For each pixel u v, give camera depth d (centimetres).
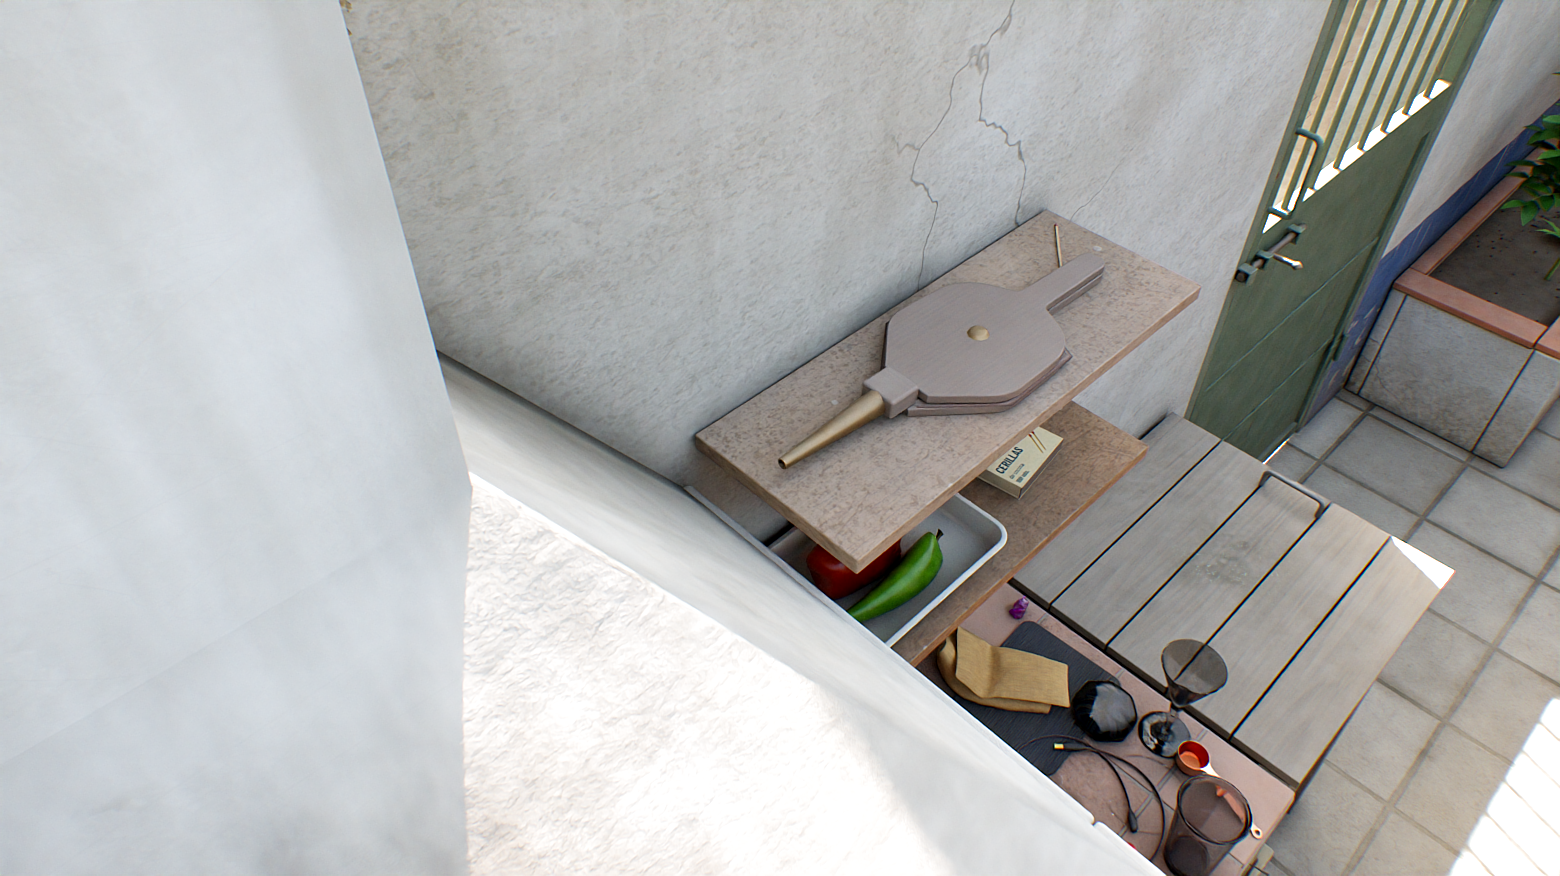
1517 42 283.2
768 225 101.0
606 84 79.7
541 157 78.7
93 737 38.5
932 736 71.3
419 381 41.2
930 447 108.1
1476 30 250.4
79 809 38.5
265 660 41.6
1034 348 115.9
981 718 165.7
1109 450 145.6
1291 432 331.1
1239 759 162.9
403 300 38.9
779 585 89.9
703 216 94.0
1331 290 281.6
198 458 36.3
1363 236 277.1
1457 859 243.7
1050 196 139.5
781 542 128.7
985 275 129.0
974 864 68.8
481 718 47.2
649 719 52.6
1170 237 177.3
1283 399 305.8
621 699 51.6
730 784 56.1
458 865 47.2
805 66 94.1
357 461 41.0
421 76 69.0
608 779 51.5
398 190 71.8
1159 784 159.7
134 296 32.3
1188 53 147.8
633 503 75.3
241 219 33.4
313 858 43.4
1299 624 188.1
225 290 34.1
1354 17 192.4
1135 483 210.4
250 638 41.2
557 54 75.4
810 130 98.7
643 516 72.8
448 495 45.3
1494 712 270.3
